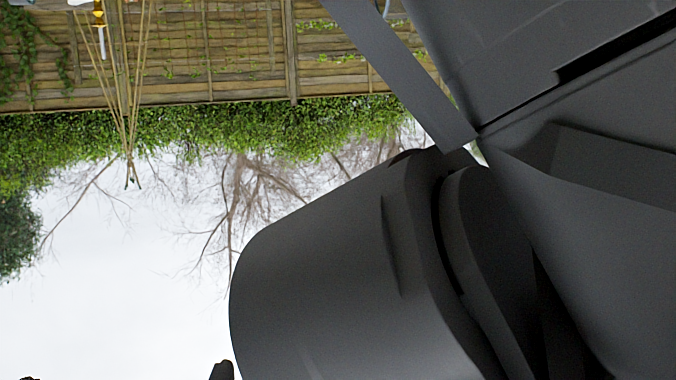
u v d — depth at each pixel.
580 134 0.098
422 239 0.122
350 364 0.127
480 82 0.110
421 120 0.124
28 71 7.285
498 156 0.114
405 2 0.123
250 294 0.143
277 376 0.136
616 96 0.096
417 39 7.100
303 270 0.135
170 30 7.478
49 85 7.375
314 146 8.869
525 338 0.123
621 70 0.095
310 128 8.403
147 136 8.418
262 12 7.596
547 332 0.119
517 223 0.145
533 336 0.126
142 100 7.549
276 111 8.118
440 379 0.121
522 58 0.102
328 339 0.129
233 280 0.150
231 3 7.526
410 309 0.118
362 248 0.126
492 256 0.128
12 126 8.450
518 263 0.136
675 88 0.094
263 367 0.138
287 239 0.145
